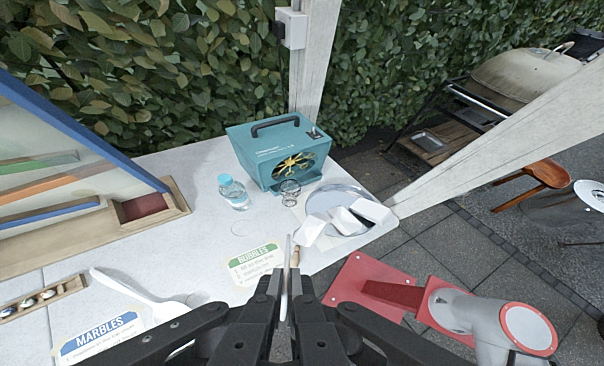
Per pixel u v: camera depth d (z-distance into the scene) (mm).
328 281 1169
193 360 71
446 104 1482
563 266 1365
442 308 557
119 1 406
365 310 81
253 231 581
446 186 456
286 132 541
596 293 1279
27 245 489
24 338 406
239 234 572
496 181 1712
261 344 56
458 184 430
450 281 1235
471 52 1252
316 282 1160
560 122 265
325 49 591
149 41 499
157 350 57
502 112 1032
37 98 281
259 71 797
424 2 799
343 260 1248
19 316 417
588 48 1385
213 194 639
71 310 438
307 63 605
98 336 418
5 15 485
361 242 592
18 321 420
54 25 502
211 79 824
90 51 542
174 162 697
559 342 1105
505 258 1358
